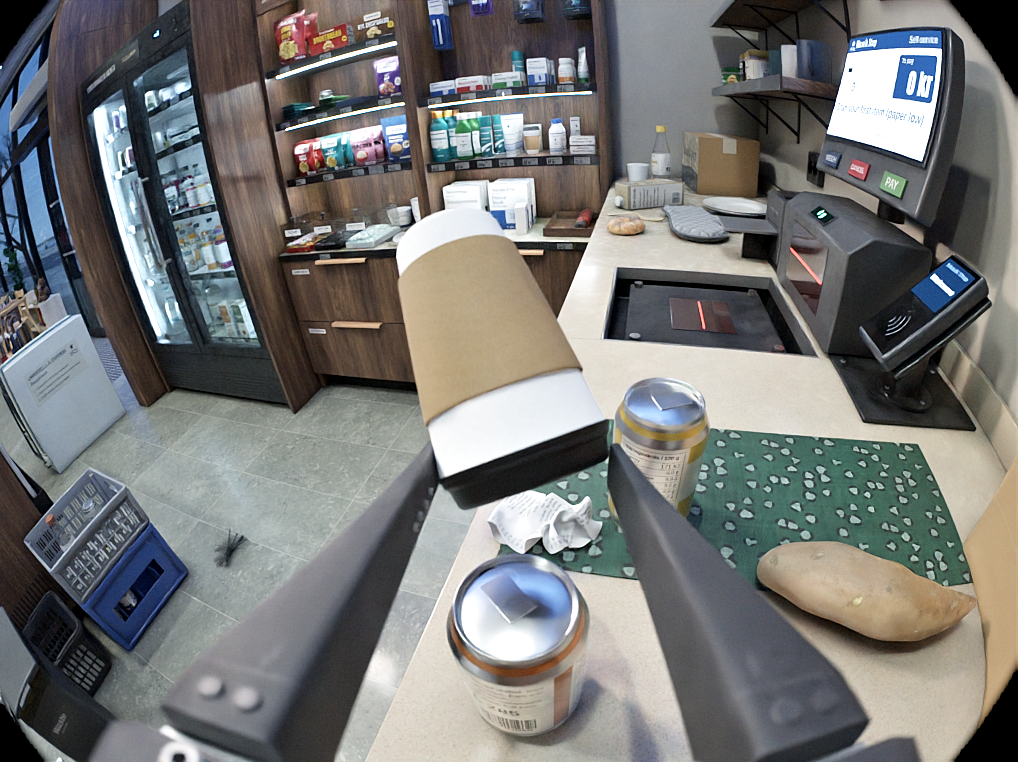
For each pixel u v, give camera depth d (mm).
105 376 2177
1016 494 186
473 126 1668
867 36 425
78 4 1061
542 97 1673
